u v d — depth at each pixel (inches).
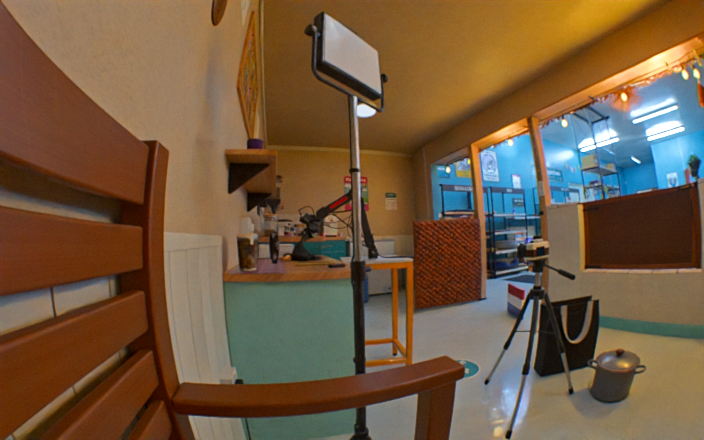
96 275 5.85
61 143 4.13
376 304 130.70
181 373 14.75
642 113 140.80
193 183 22.30
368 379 12.55
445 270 115.64
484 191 177.76
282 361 34.90
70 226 4.71
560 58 67.86
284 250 63.34
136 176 8.87
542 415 30.15
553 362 42.44
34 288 2.98
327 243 145.98
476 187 125.91
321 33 24.55
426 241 115.41
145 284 9.32
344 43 27.04
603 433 18.21
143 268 9.39
